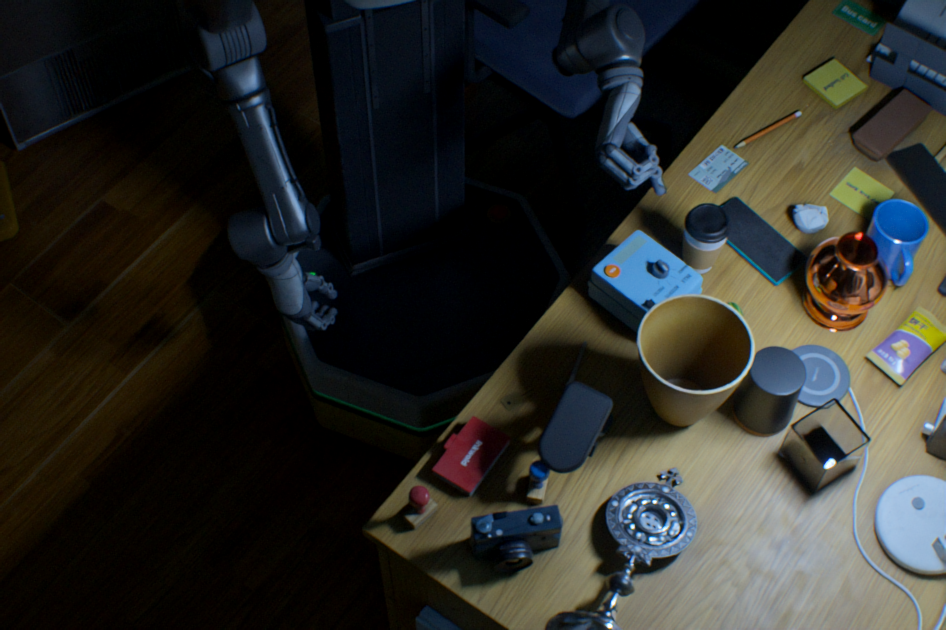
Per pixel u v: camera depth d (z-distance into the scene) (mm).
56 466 2536
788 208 1944
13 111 2855
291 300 2152
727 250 1901
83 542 2450
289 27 3186
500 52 2482
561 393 1772
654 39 2513
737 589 1620
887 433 1739
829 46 2131
